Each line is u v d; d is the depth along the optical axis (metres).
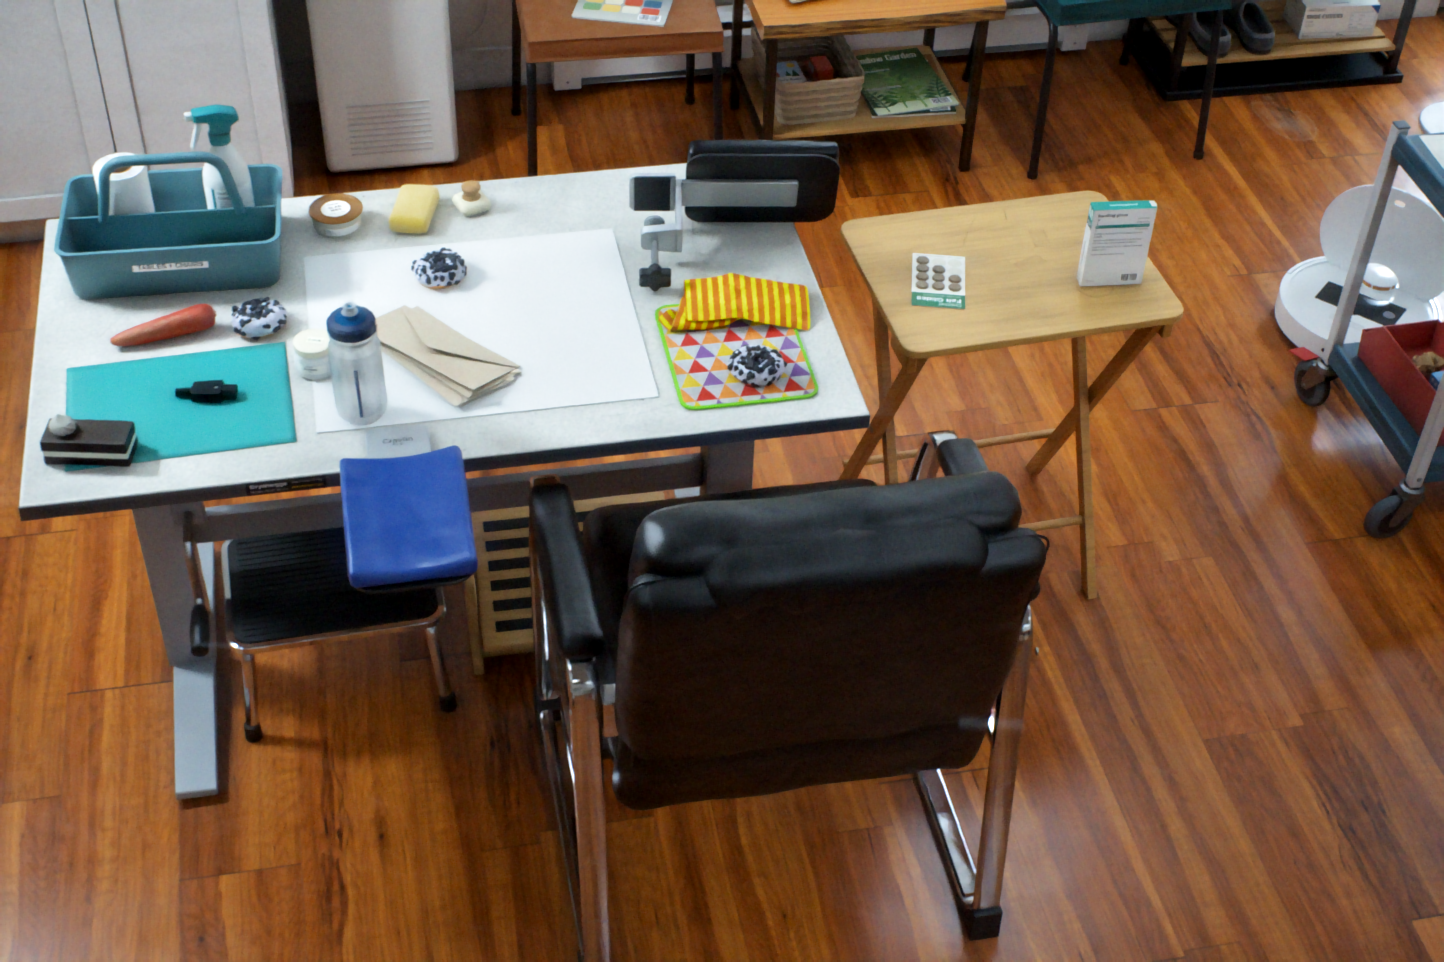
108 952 2.977
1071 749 3.327
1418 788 3.281
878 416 3.377
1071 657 3.487
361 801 3.207
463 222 3.164
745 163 3.050
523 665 3.440
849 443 3.907
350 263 3.069
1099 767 3.299
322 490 3.765
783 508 2.345
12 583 3.557
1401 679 3.466
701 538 2.303
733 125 4.782
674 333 2.953
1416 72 5.066
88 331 2.928
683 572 2.306
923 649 2.454
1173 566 3.667
